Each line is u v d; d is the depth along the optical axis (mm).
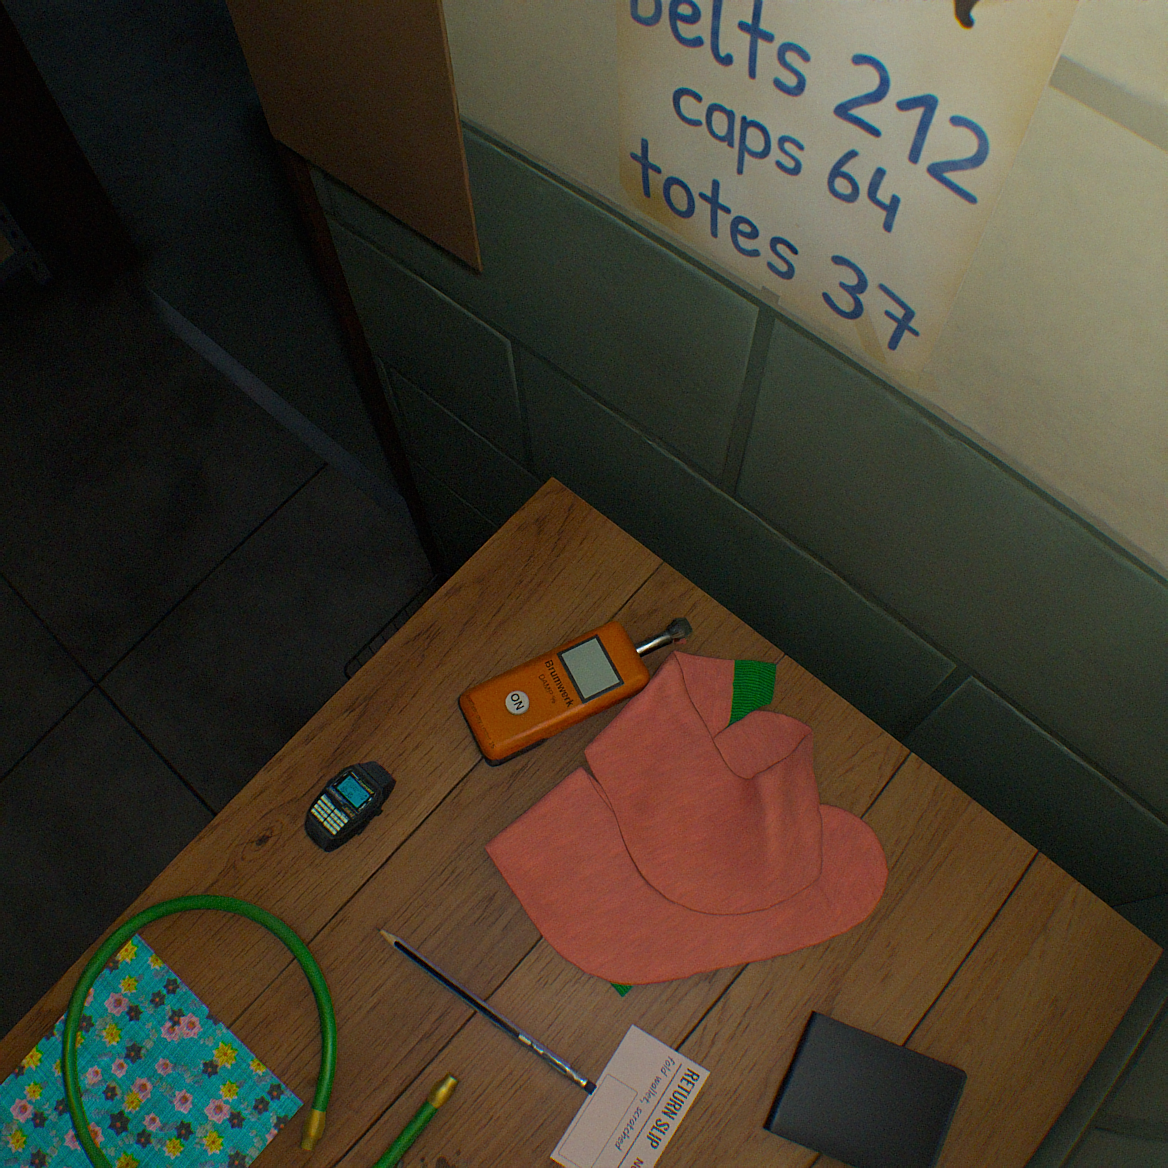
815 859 683
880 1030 649
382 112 589
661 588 786
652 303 649
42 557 1778
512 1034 649
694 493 813
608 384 777
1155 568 493
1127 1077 585
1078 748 676
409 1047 653
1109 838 733
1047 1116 619
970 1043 642
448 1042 663
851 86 400
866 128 413
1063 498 508
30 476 1851
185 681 1673
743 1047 648
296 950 670
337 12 535
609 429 836
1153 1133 508
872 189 439
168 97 2292
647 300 650
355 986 670
